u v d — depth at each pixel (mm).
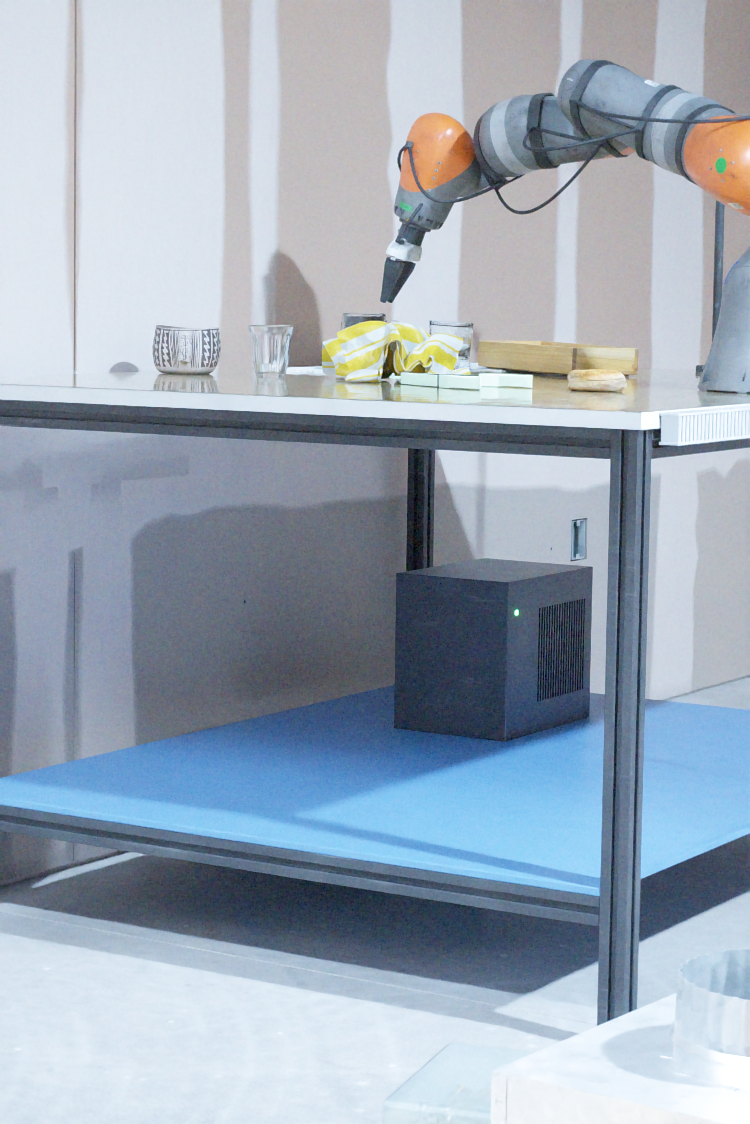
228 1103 3447
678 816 4180
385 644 5612
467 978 4078
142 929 4353
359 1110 3426
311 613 5370
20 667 4622
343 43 5321
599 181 6258
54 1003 3906
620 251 6370
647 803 4280
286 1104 3447
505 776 4495
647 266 6493
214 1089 3506
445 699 4888
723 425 3733
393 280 4836
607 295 6331
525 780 4461
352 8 5339
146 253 4834
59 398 4106
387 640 5618
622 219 6367
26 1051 3663
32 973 4070
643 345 6505
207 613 5072
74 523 4718
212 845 4033
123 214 4770
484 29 5772
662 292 6568
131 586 4869
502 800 4289
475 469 5871
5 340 4527
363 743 4791
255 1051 3680
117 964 4131
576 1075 1762
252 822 4090
